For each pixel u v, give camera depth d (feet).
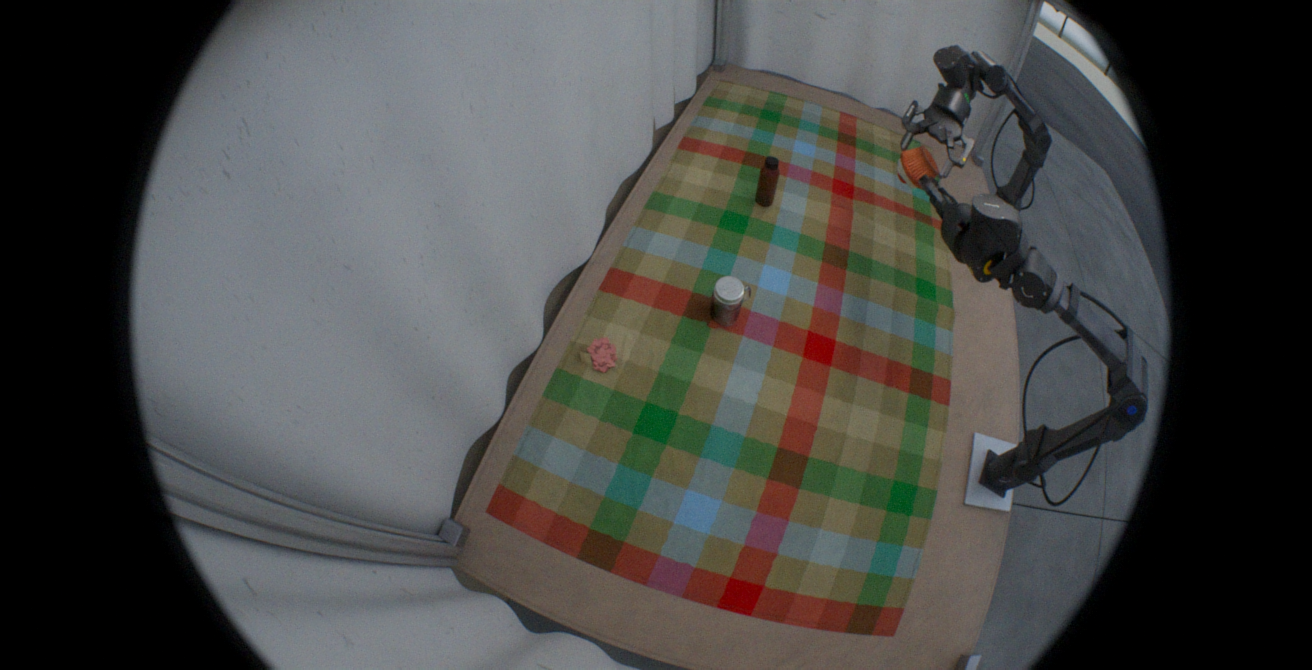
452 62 1.189
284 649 0.362
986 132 3.285
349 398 1.251
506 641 1.391
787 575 1.840
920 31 2.948
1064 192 7.120
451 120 1.298
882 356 2.469
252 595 0.446
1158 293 5.200
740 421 2.314
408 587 1.324
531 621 3.475
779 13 3.638
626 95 2.729
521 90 1.684
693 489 2.129
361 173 1.023
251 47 0.441
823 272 2.813
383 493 1.450
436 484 1.917
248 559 0.552
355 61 0.820
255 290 0.762
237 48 0.404
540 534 2.006
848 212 3.068
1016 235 1.121
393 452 1.545
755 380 2.435
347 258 1.076
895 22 3.017
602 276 2.843
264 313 0.810
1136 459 3.205
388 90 0.996
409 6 0.855
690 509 2.072
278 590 0.575
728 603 1.783
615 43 2.309
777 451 2.212
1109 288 5.368
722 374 2.463
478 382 2.047
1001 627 2.666
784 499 2.068
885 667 1.417
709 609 1.773
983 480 1.911
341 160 0.915
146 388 0.368
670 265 2.868
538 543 1.981
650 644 1.674
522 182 2.038
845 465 2.136
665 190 3.240
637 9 2.275
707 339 2.581
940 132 1.822
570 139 2.147
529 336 2.453
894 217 3.057
